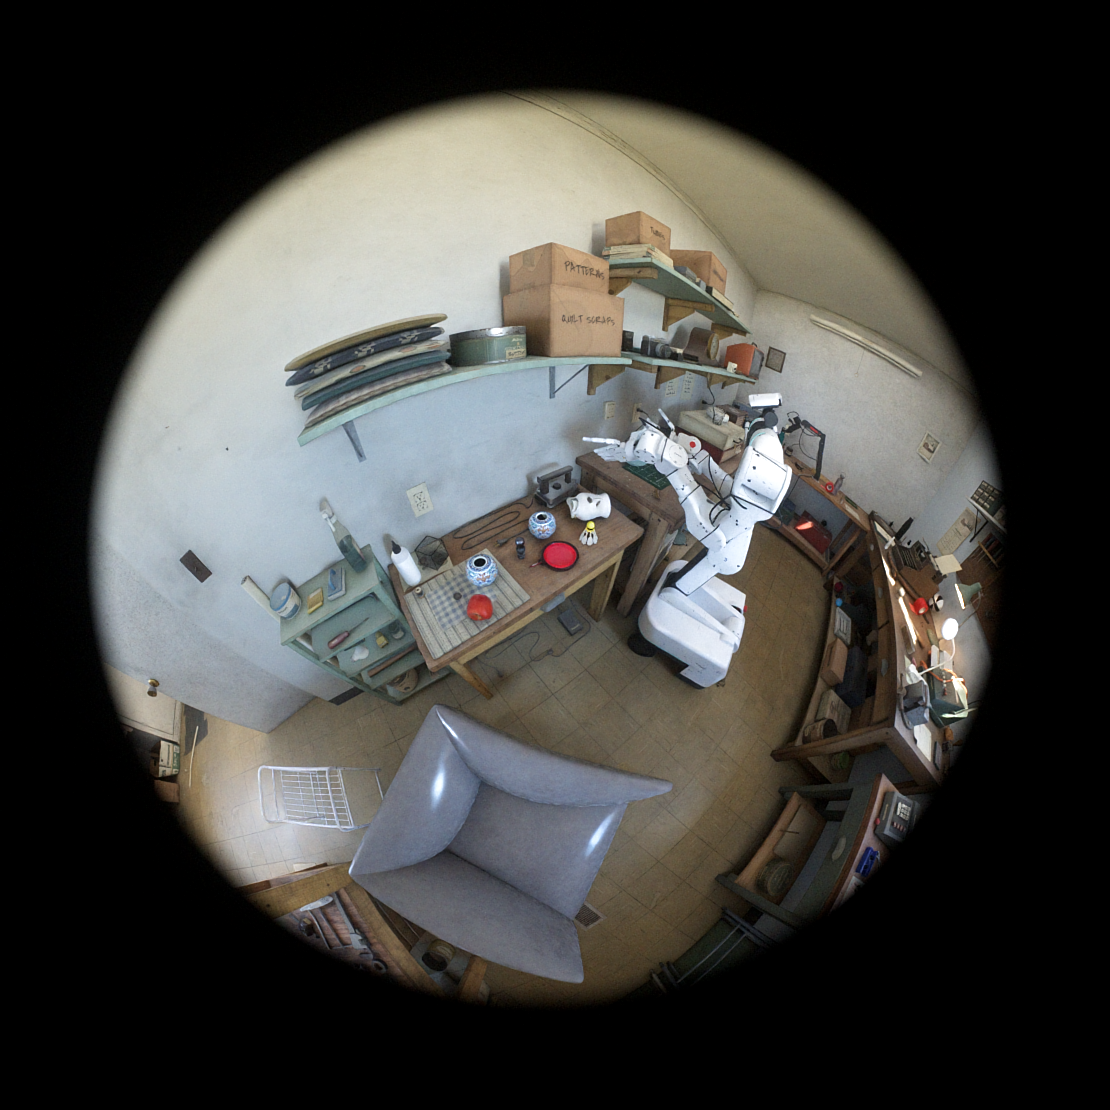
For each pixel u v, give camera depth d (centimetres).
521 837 45.1
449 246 32.7
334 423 30.7
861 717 51.0
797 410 155.6
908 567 48.9
